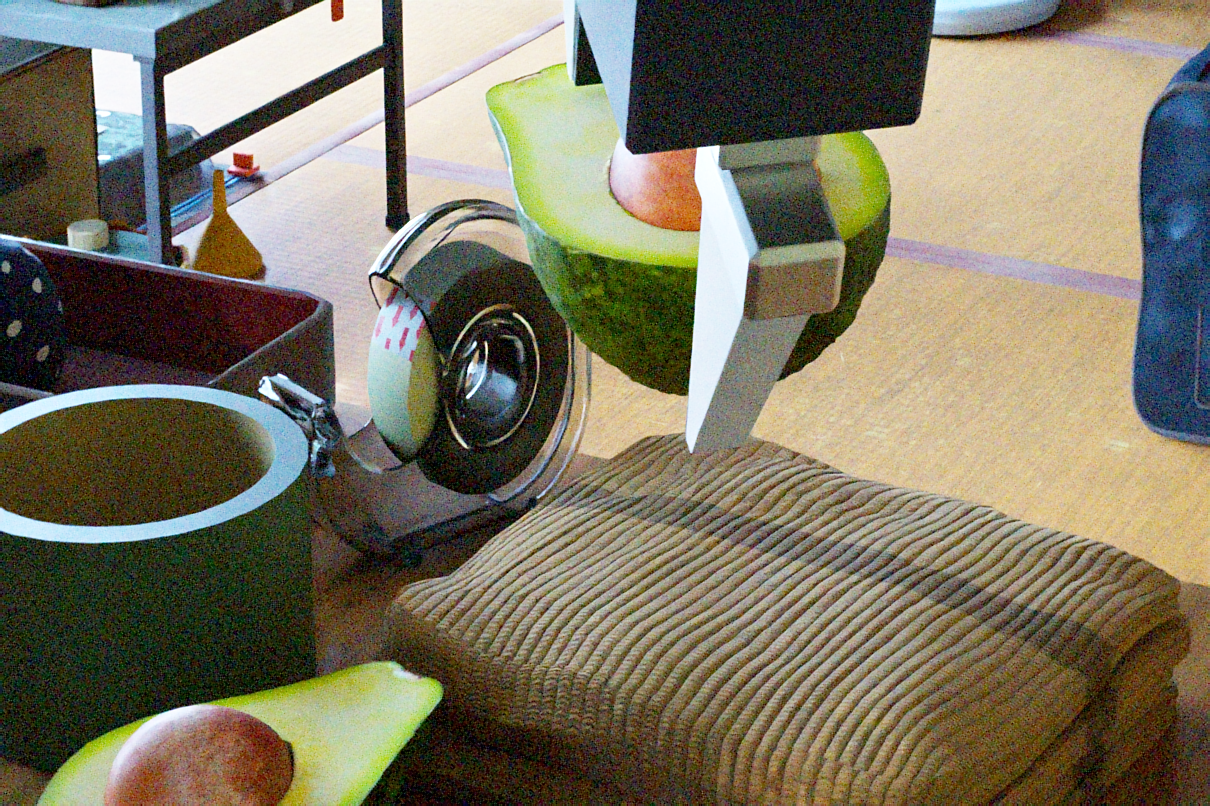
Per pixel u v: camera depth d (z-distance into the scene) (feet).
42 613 2.303
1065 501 9.097
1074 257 11.027
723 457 2.540
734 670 2.178
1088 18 13.948
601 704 2.172
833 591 2.279
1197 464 9.334
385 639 2.299
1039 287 10.750
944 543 2.373
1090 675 2.217
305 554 2.420
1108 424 9.625
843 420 9.677
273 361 2.845
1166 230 9.318
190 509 2.561
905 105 1.552
